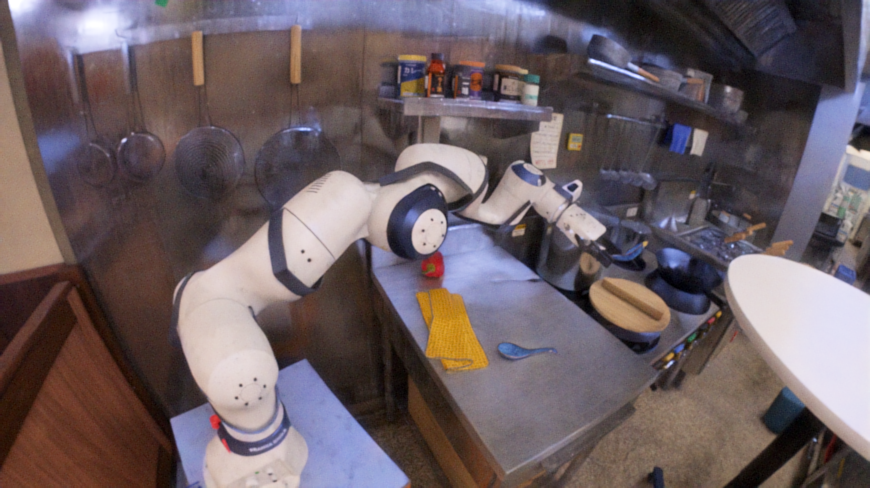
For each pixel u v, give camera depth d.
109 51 0.490
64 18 0.399
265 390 0.352
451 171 0.562
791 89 1.469
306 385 0.734
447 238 1.154
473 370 0.729
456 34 0.877
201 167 0.731
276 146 0.807
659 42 1.256
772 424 1.243
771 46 1.457
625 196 1.623
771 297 0.494
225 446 0.440
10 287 0.533
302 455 0.556
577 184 0.825
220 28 0.601
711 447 1.237
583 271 1.170
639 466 1.208
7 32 0.338
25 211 0.506
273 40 0.678
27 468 0.311
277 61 0.708
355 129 0.886
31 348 0.411
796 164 1.564
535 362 0.760
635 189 1.644
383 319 1.060
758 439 1.220
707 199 1.583
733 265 0.610
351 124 0.875
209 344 0.326
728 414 1.402
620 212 1.606
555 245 1.188
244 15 0.615
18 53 0.371
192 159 0.711
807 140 1.458
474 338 0.821
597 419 0.614
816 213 1.463
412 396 1.214
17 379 0.351
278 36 0.679
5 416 0.299
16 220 0.497
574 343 0.822
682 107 1.559
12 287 0.536
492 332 0.849
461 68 0.774
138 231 0.704
